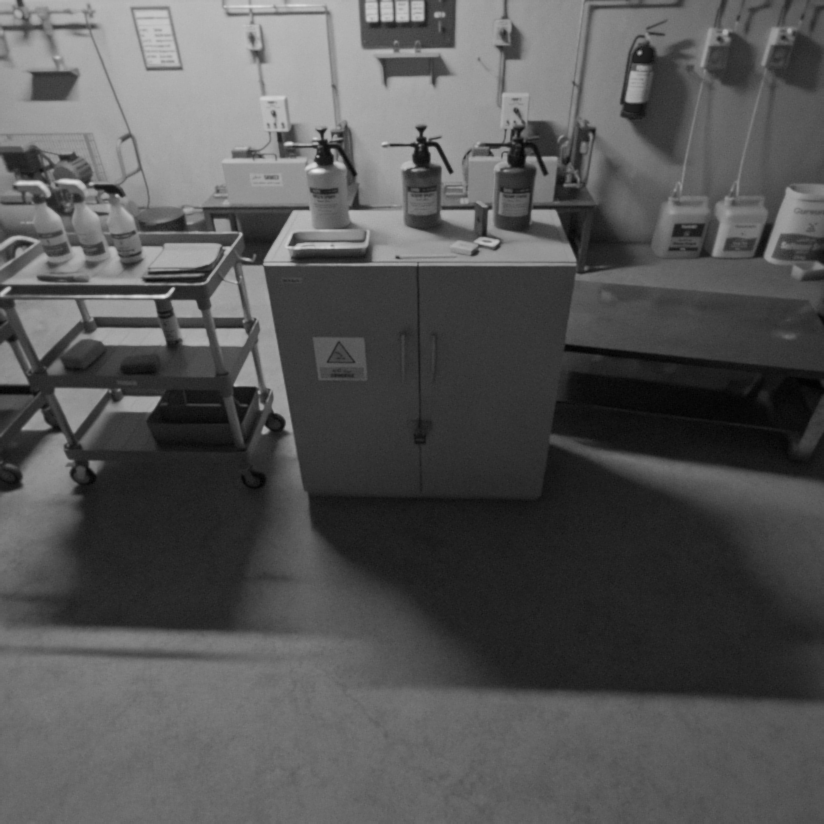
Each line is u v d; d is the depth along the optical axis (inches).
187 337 92.30
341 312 71.38
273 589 79.21
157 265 77.03
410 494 91.55
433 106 152.25
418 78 148.61
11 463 100.25
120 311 142.96
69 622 75.87
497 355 73.93
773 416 95.88
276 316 72.13
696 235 156.23
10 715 66.63
